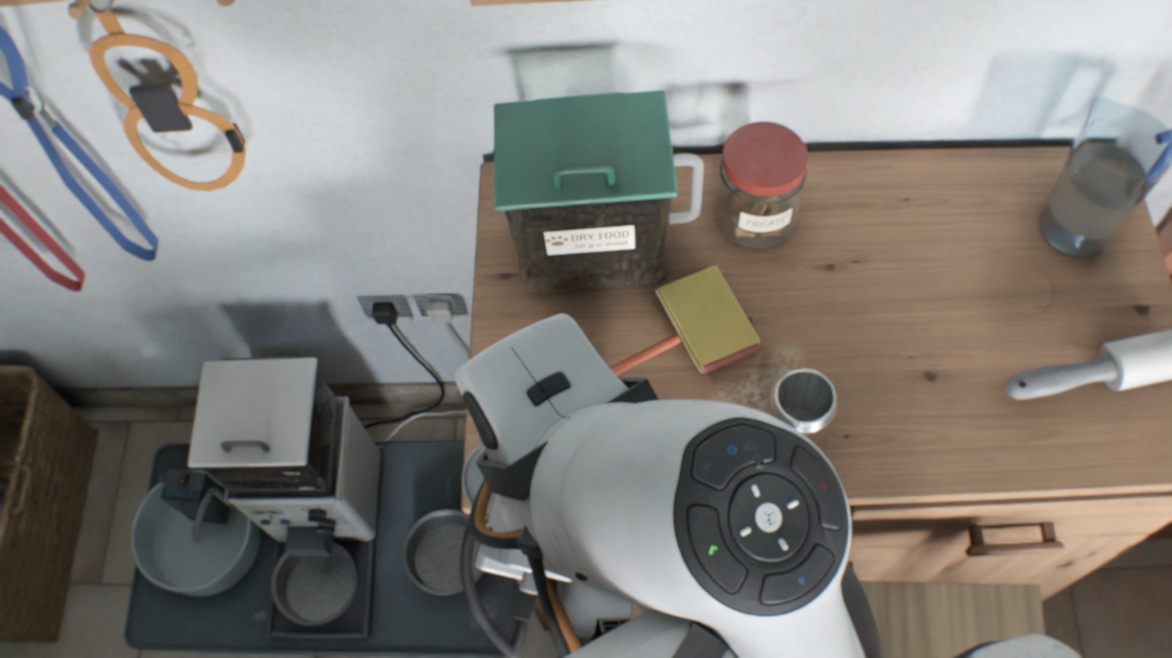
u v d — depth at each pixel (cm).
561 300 116.1
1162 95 115.5
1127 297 111.9
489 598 177.4
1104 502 103.4
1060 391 104.6
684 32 107.8
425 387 189.6
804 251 117.3
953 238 116.9
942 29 106.7
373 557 181.0
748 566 34.9
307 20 105.7
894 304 113.4
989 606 100.2
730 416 37.4
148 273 153.4
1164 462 102.6
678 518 35.1
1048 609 170.4
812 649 37.4
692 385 110.3
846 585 41.6
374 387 189.8
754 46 109.7
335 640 175.3
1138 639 166.7
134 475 192.5
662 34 108.1
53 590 176.0
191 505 175.2
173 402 197.0
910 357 110.2
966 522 108.7
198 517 171.6
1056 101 117.0
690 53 110.8
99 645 177.0
